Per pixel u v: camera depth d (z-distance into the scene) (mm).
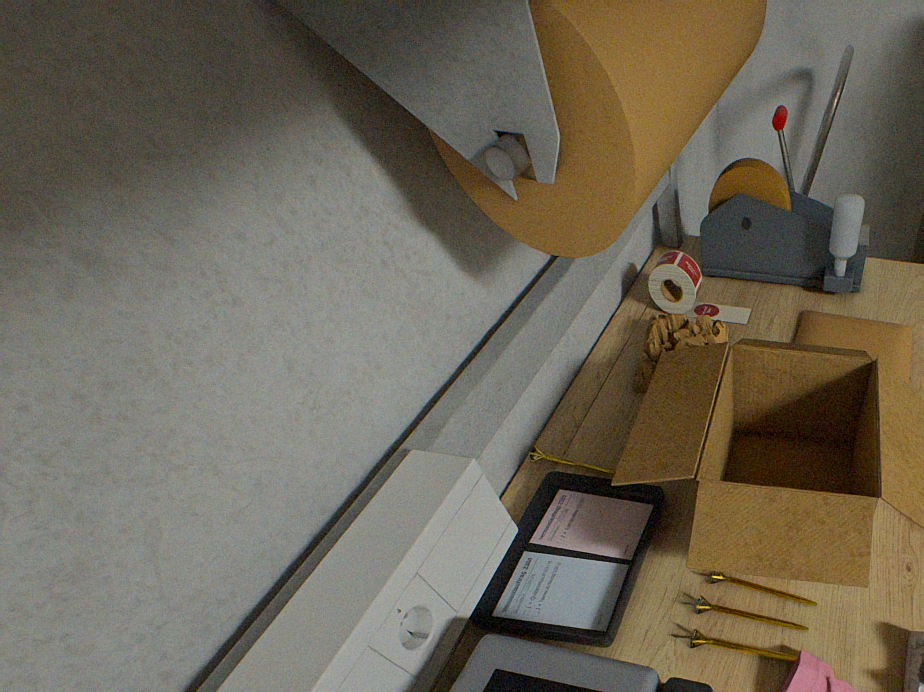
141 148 303
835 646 600
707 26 533
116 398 309
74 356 289
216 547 375
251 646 375
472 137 383
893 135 1445
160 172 313
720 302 1010
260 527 403
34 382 276
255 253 370
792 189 1012
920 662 565
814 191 1586
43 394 280
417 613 452
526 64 343
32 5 256
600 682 405
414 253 506
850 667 586
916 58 1311
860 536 519
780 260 1023
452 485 452
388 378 499
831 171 1537
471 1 322
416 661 438
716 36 558
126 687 336
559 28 347
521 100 360
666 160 488
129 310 309
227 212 349
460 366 594
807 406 736
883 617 625
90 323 293
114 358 305
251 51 349
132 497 324
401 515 431
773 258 1022
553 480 710
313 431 433
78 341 290
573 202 436
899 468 576
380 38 343
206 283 344
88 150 282
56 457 288
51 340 280
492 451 678
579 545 657
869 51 1313
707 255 1031
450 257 553
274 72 364
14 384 269
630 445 582
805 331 941
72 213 280
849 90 1380
